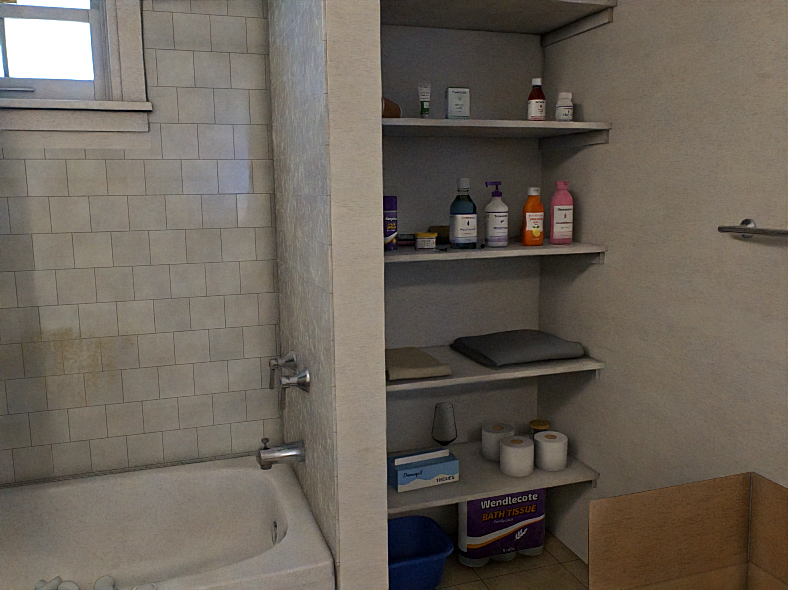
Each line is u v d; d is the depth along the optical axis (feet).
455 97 6.705
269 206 7.268
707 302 5.839
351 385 5.154
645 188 6.505
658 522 5.059
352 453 5.235
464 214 6.821
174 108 6.834
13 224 6.527
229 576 5.223
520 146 8.130
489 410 8.508
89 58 6.752
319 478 5.800
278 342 7.509
